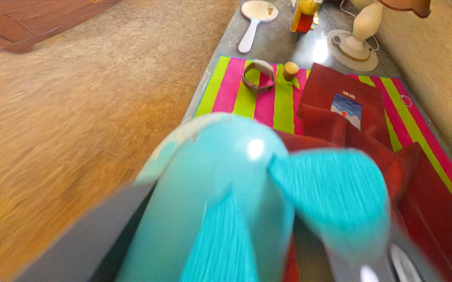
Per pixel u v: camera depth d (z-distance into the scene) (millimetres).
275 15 469
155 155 70
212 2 1871
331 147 180
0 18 727
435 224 155
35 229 471
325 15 570
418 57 371
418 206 163
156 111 779
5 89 690
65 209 489
